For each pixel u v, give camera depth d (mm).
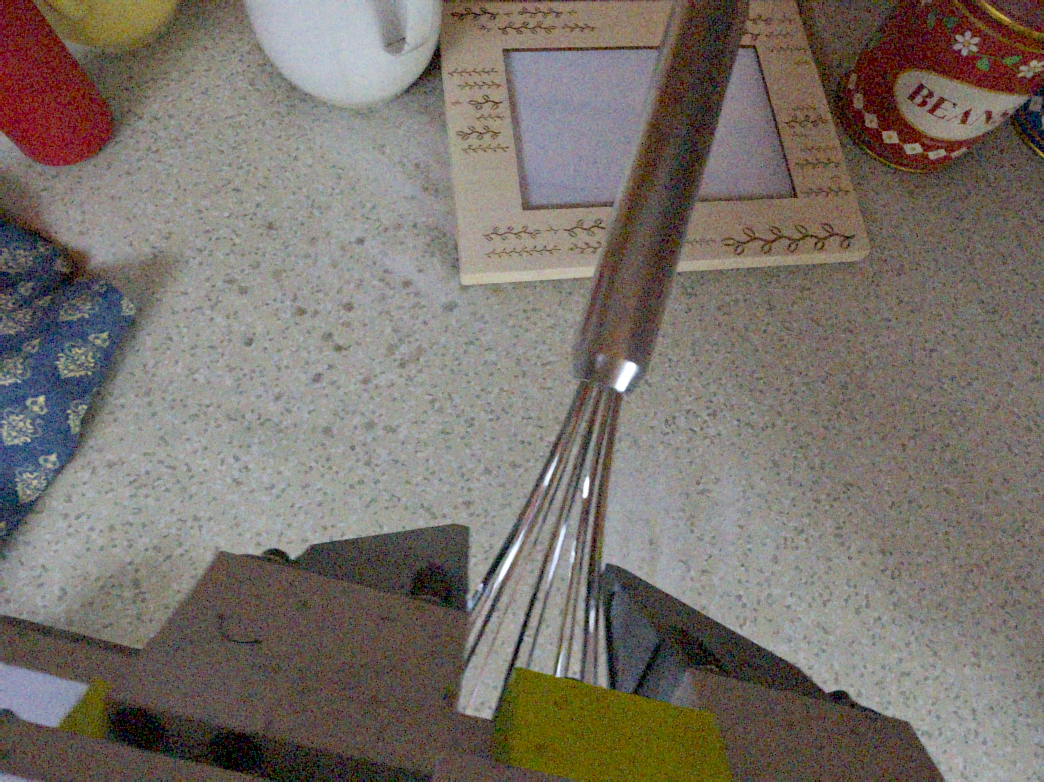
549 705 81
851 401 366
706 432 354
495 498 334
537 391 353
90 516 315
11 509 309
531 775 72
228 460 329
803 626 327
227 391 340
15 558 307
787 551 337
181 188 373
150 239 362
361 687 89
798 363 371
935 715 318
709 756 81
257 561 105
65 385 314
